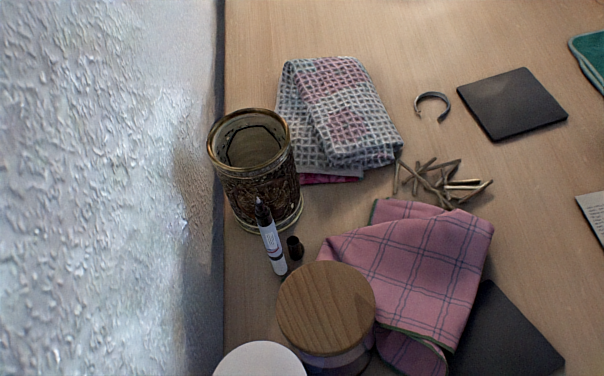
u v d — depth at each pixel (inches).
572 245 20.45
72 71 12.09
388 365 18.44
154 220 16.39
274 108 26.88
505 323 18.72
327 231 22.15
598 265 19.84
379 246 20.33
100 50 13.93
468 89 25.73
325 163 23.62
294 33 30.33
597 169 22.38
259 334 19.81
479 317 18.96
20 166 9.46
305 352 15.48
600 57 25.83
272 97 27.38
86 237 11.65
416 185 22.79
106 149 13.43
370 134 23.57
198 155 23.64
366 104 24.55
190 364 18.08
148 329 14.61
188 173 21.41
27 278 9.20
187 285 19.04
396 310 18.65
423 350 18.48
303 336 15.55
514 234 21.03
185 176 20.87
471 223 19.66
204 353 20.07
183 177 20.55
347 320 15.68
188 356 17.98
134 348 13.46
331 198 23.13
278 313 16.07
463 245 19.44
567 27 27.88
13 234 8.97
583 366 17.78
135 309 13.88
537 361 17.83
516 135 23.99
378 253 20.22
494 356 18.09
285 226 22.33
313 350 15.26
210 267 22.98
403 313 18.53
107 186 13.17
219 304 23.73
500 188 22.39
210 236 23.81
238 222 22.76
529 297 19.42
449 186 21.97
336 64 25.94
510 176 22.70
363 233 20.98
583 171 22.41
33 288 9.34
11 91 9.51
